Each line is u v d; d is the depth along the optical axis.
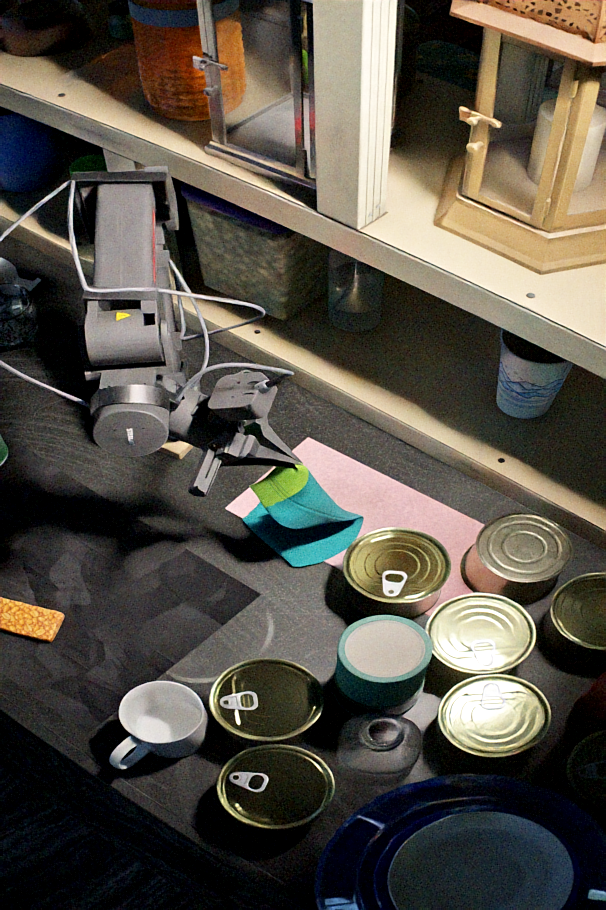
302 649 1.234
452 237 1.055
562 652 1.207
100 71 1.232
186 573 1.288
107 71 1.232
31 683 1.209
